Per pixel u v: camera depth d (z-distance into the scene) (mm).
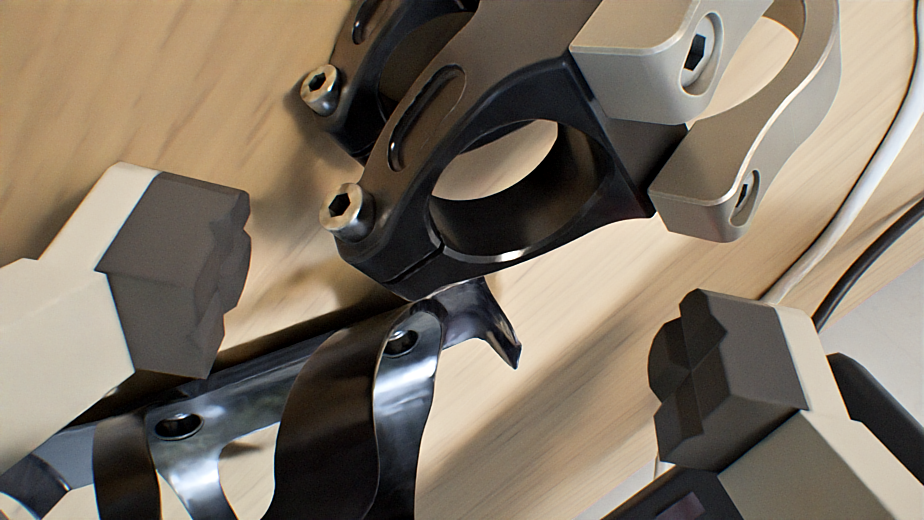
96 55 104
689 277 246
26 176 114
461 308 191
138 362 72
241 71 116
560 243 111
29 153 111
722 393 70
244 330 166
